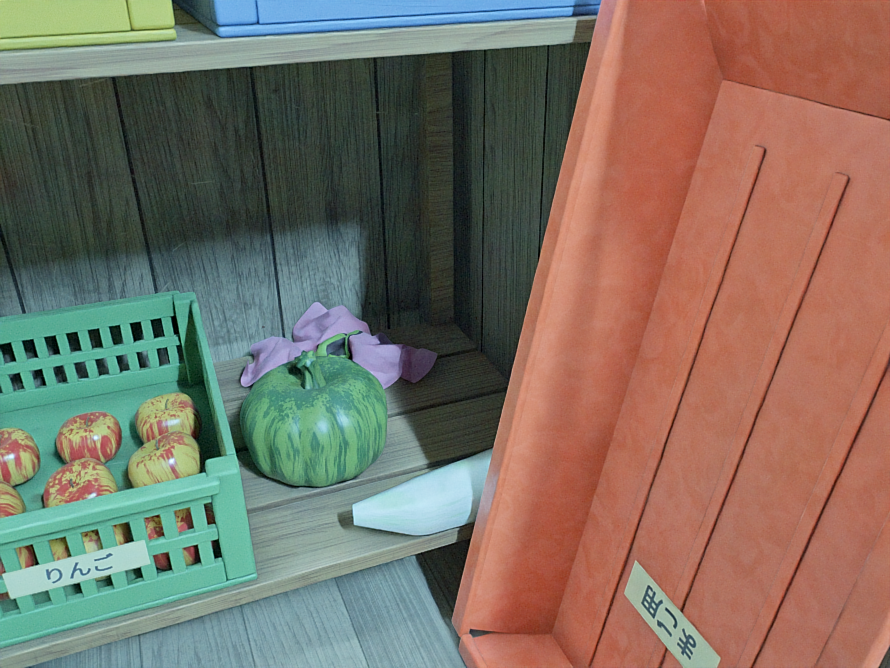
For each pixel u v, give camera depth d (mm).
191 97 1139
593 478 838
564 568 885
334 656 921
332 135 1240
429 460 1042
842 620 457
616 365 785
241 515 812
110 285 1211
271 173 1230
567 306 759
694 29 662
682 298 723
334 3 634
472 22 687
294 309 1344
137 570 860
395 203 1330
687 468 717
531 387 793
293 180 1248
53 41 574
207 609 838
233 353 1337
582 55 909
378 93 1239
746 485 653
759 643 635
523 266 1156
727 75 671
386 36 651
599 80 675
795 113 609
